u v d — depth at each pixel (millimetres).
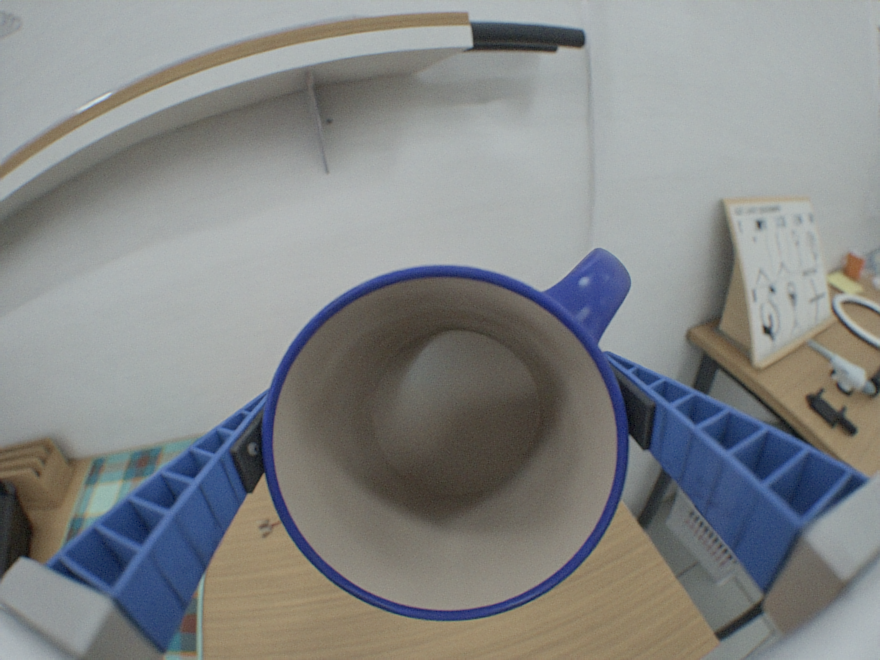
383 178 434
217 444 77
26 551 265
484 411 169
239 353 486
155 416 487
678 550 1021
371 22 208
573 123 459
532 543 95
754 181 600
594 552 331
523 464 161
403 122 407
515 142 454
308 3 302
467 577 91
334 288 484
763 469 52
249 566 340
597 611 277
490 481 165
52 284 340
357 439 146
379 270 491
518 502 130
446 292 97
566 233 541
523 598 74
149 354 441
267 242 429
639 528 343
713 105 492
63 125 160
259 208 406
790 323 613
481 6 352
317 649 266
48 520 342
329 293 486
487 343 171
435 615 74
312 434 105
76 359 399
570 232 542
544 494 117
